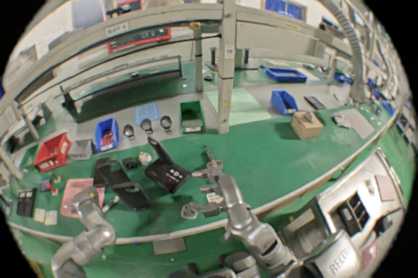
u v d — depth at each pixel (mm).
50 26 1119
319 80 1254
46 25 1020
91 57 2173
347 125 703
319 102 878
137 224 413
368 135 668
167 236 394
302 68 1471
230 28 377
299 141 642
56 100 2353
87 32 255
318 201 410
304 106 857
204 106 833
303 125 614
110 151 625
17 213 265
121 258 889
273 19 369
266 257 215
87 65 2245
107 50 2230
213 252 983
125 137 684
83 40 267
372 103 1076
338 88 1191
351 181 462
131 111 834
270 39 423
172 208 457
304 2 2113
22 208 312
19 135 806
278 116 772
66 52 261
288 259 216
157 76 1176
